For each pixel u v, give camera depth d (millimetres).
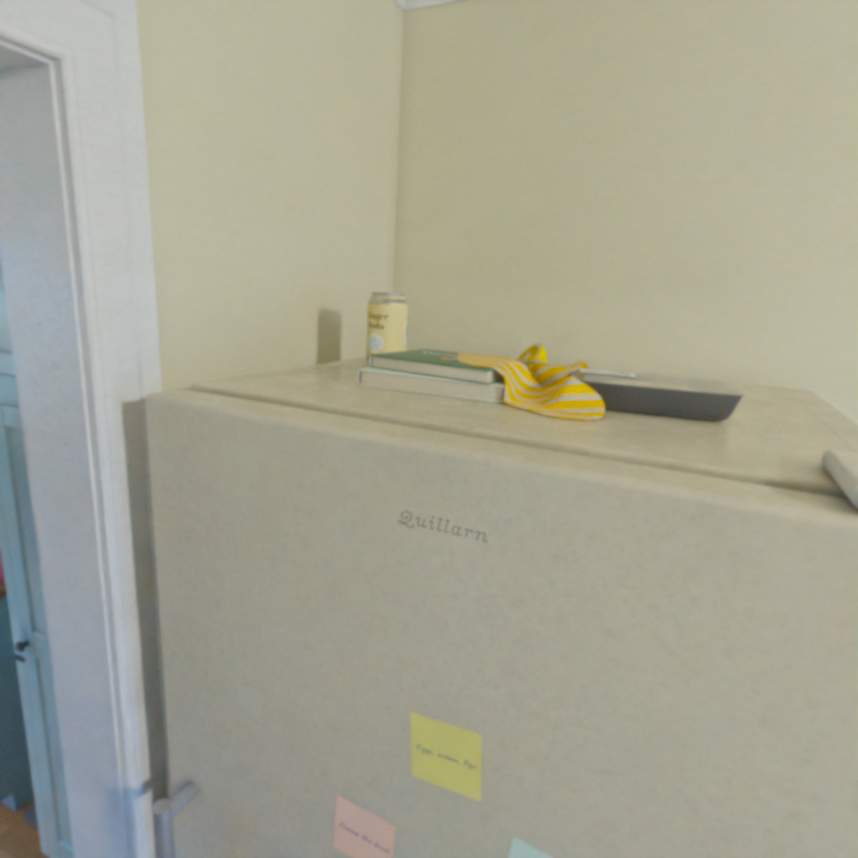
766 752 428
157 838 699
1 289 1291
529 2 1055
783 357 998
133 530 736
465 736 544
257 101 836
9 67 597
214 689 690
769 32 918
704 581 422
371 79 1090
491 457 477
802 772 420
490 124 1128
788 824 432
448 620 526
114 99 628
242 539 618
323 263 1040
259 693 657
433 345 1276
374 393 700
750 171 965
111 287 658
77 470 695
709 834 460
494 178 1146
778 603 404
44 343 672
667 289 1054
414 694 560
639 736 469
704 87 968
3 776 1919
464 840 571
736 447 533
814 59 901
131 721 779
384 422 591
